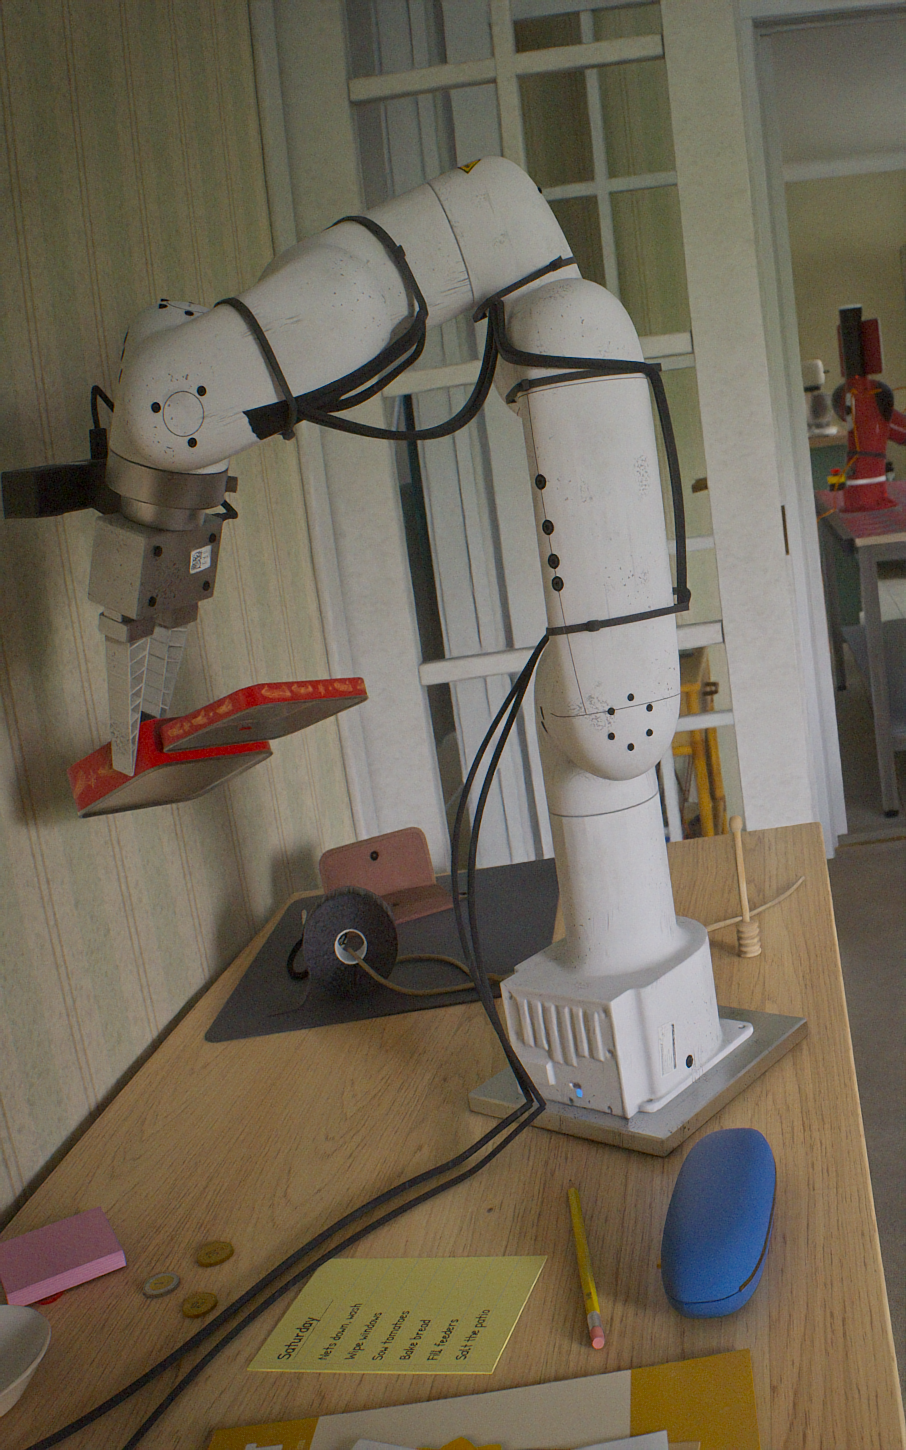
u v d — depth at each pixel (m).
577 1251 0.805
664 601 0.865
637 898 0.974
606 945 0.973
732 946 1.255
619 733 0.861
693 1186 0.797
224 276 1.535
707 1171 0.812
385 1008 1.190
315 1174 0.927
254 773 1.508
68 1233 0.844
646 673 0.860
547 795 0.975
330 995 1.229
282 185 1.714
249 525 1.562
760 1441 0.646
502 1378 0.706
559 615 0.842
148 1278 0.812
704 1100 0.954
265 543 1.611
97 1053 1.082
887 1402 0.664
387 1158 0.942
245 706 0.867
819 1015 1.099
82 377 1.169
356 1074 1.074
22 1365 0.710
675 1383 0.686
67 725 1.095
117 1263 0.820
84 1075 1.055
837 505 5.246
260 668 1.559
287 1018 1.186
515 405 0.905
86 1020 1.071
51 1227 0.852
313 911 1.203
